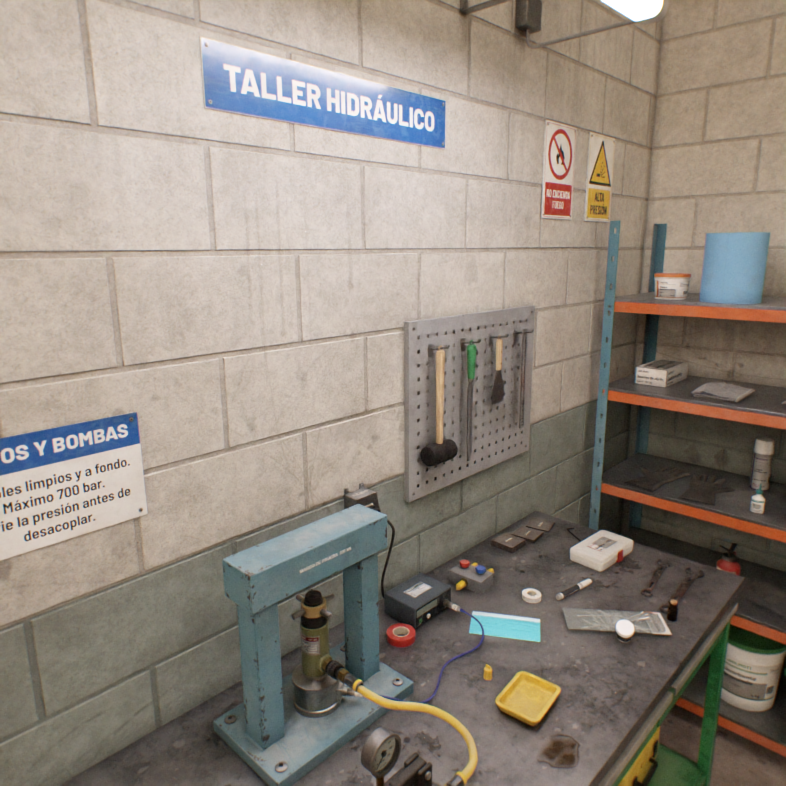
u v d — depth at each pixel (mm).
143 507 1159
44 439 1016
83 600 1107
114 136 1027
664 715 1484
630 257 2553
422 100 1534
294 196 1304
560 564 1887
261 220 1255
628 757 1240
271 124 1239
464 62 1631
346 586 1330
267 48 1207
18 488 998
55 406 1022
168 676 1255
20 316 966
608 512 2783
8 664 1029
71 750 1130
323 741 1183
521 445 2105
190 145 1124
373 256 1496
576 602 1685
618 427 2723
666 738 2322
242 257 1235
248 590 1069
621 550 1888
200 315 1188
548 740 1213
